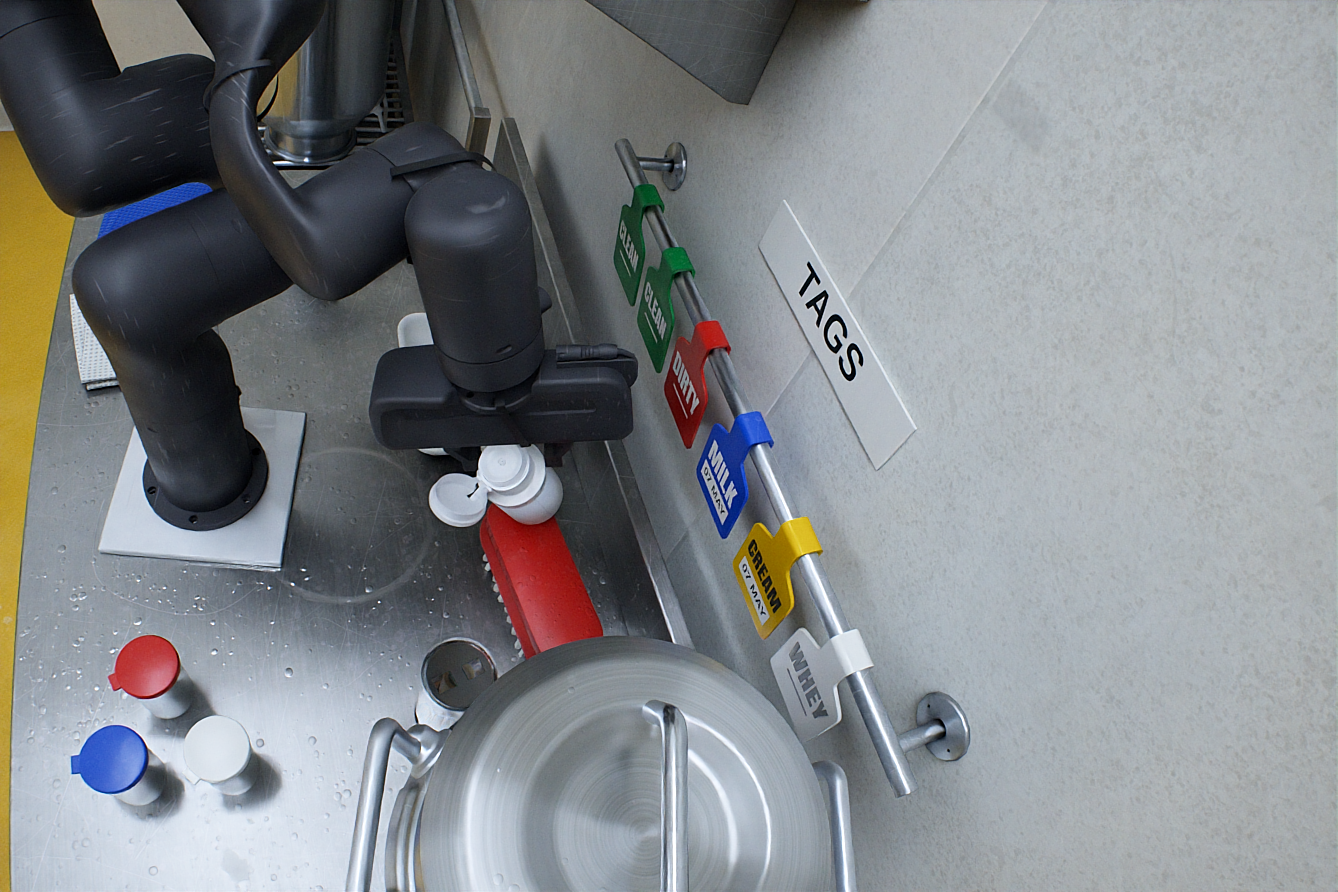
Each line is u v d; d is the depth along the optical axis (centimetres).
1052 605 40.0
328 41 137.4
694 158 70.4
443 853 28.2
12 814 47.9
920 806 50.6
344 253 41.8
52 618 57.1
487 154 140.6
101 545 61.5
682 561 80.8
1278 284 27.6
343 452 77.5
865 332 51.9
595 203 93.3
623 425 58.3
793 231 57.5
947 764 48.0
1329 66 24.2
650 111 77.6
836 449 56.1
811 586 50.6
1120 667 36.2
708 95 67.0
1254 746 29.6
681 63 55.6
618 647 36.0
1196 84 29.3
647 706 33.6
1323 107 24.7
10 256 166.9
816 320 56.2
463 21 154.8
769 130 59.3
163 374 50.3
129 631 59.4
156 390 51.6
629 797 32.6
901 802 52.4
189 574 64.4
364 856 29.7
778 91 57.6
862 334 51.9
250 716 59.9
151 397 52.2
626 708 33.7
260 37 38.3
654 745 34.2
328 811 58.1
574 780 32.1
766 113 59.4
